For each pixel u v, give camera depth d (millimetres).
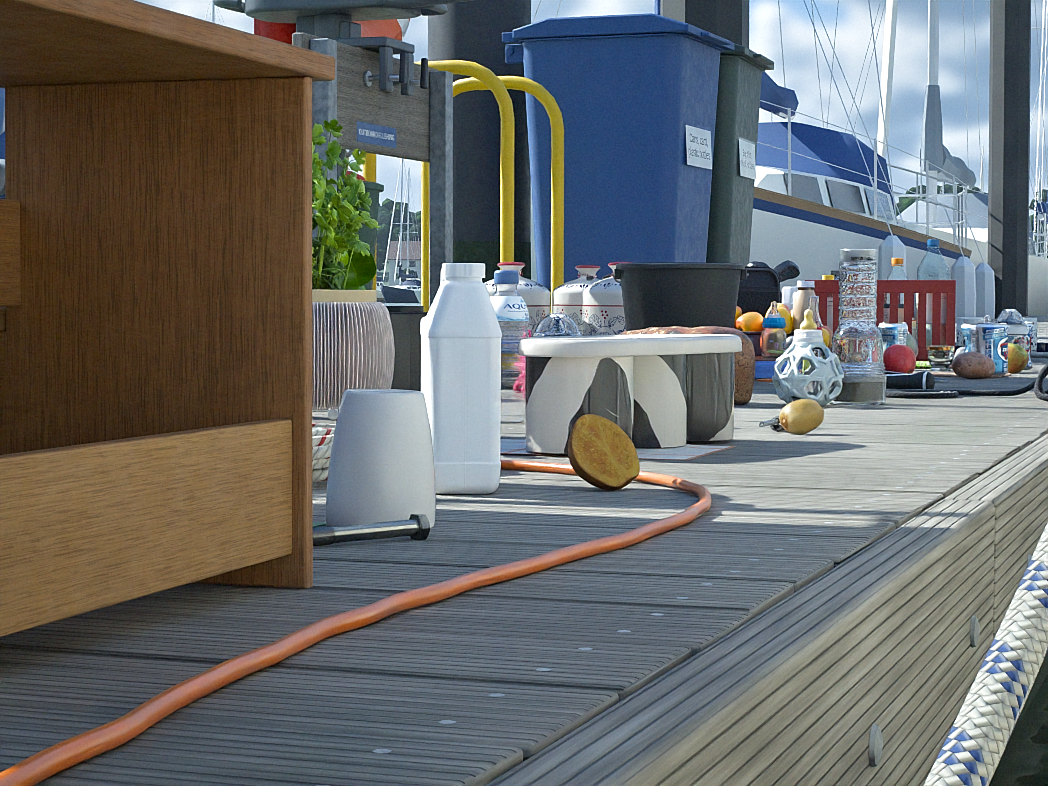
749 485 1941
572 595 1224
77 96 1275
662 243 6160
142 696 912
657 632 1093
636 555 1414
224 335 1253
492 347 1833
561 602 1209
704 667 984
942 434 2686
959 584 1589
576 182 6233
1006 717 369
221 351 1254
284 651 989
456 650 1031
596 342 2266
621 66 6150
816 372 3302
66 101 1277
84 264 1278
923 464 2197
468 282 1837
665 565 1362
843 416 3083
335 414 2914
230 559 1163
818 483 1963
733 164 6698
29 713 870
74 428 1285
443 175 4499
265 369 1246
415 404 1561
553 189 5966
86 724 848
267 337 1245
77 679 952
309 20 4262
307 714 875
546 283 6297
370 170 5695
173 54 1123
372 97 4219
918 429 2780
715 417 2485
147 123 1262
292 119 1234
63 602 988
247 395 1250
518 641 1059
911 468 2145
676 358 2391
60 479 984
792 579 1296
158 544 1080
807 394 3315
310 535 1249
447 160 4502
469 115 6775
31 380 1292
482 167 6781
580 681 949
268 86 1238
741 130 6773
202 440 1127
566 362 2274
